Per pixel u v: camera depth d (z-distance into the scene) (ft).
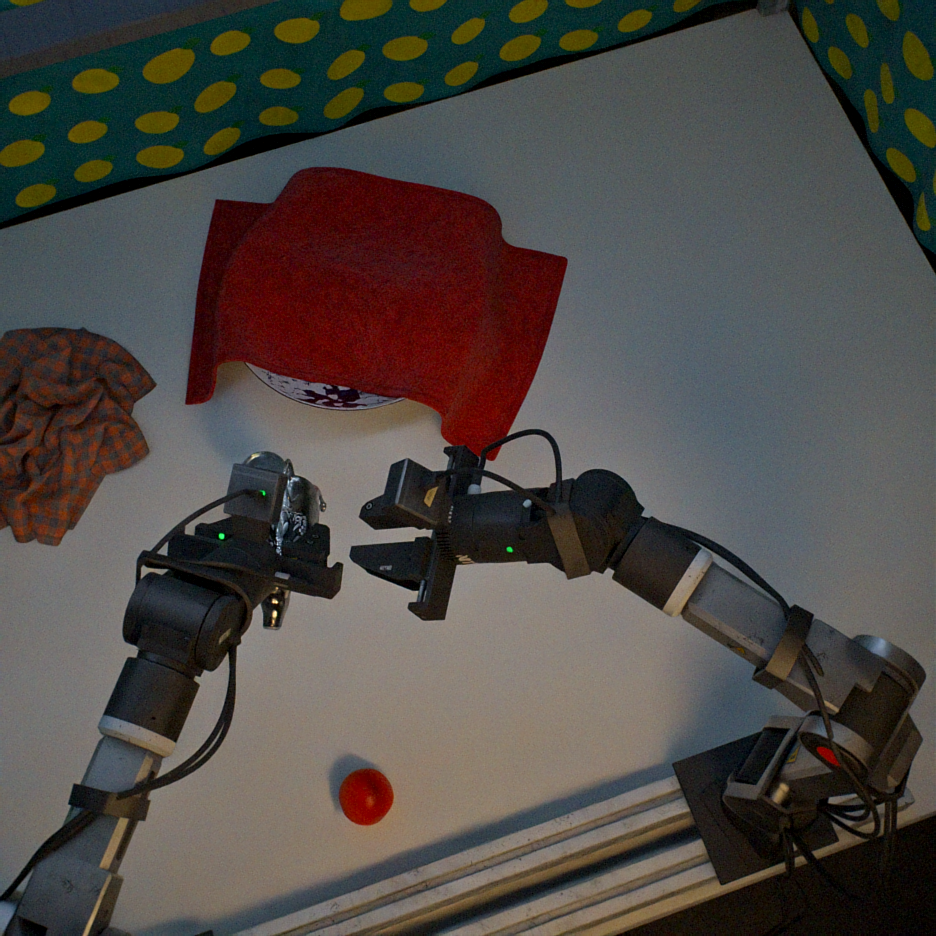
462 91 6.390
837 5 6.105
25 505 5.523
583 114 6.336
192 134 6.058
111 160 6.091
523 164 6.231
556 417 5.733
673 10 6.443
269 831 5.084
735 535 5.518
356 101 6.271
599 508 3.706
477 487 4.055
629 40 7.084
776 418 5.718
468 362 5.561
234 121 6.151
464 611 5.407
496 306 5.822
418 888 4.891
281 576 4.014
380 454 5.677
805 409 5.733
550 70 6.437
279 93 6.075
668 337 5.874
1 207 6.067
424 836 5.070
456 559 3.968
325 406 5.460
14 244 6.099
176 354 5.872
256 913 4.971
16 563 5.509
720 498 5.581
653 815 4.958
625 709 5.246
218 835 5.081
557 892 4.858
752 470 5.628
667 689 5.275
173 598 3.628
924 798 5.101
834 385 5.775
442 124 6.324
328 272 5.659
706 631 3.736
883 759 3.763
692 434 5.694
